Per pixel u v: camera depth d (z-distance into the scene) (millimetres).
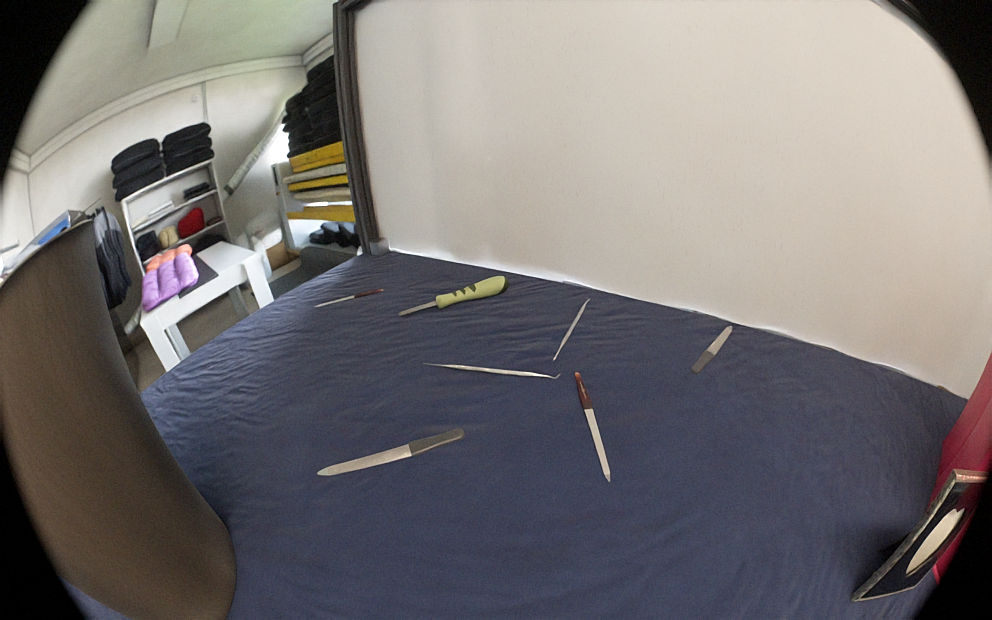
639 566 180
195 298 1140
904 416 176
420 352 435
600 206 490
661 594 155
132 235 1554
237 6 1070
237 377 387
